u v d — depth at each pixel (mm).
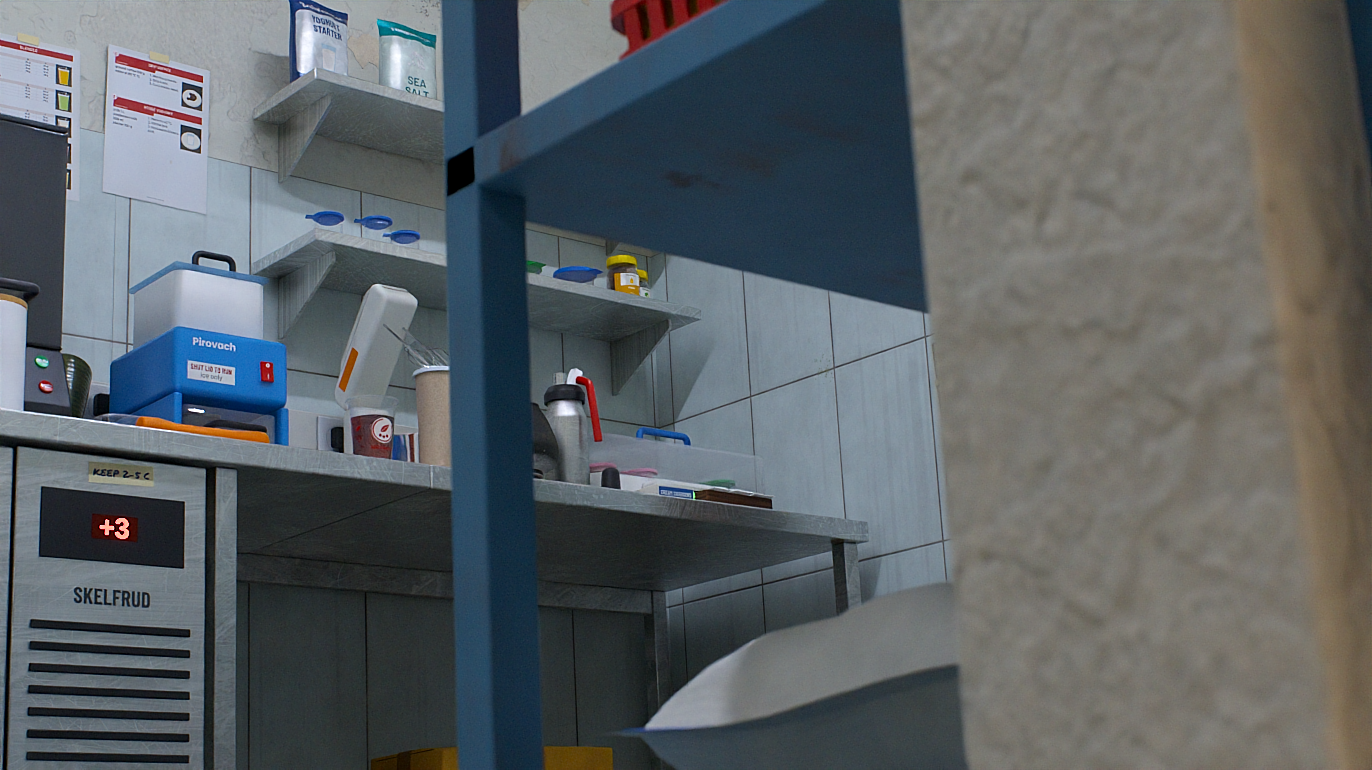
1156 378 564
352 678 3826
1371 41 595
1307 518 525
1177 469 555
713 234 1172
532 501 1054
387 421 3340
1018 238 610
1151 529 559
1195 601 545
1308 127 576
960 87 637
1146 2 585
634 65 988
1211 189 559
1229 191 554
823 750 947
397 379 4055
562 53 4569
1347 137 590
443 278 3963
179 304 3346
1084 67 599
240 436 3080
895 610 945
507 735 1010
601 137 1023
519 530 1044
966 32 638
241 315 3415
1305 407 536
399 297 3759
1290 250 554
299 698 3742
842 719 934
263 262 3854
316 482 3158
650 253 4604
